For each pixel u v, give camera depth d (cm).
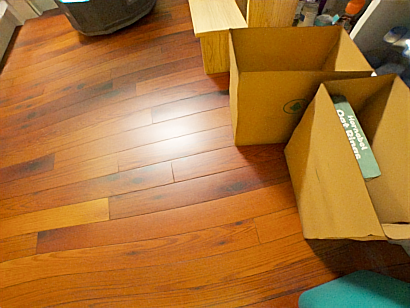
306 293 45.5
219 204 60.5
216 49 70.0
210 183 63.4
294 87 39.9
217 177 63.9
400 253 47.9
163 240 57.9
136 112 78.0
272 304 47.2
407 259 47.3
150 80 84.4
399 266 46.8
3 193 70.9
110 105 81.6
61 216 64.1
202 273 53.0
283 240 53.9
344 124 34.6
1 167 76.5
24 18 131.4
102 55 98.1
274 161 63.8
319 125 38.7
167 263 55.0
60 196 67.3
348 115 35.3
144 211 62.1
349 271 47.7
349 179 30.2
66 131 79.4
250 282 50.4
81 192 67.0
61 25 121.9
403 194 35.0
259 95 42.8
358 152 32.1
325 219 39.6
